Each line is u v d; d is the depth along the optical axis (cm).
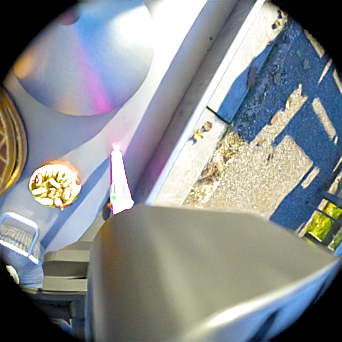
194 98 21.5
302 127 161.8
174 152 21.5
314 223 265.5
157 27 20.2
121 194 12.9
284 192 192.9
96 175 25.2
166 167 21.9
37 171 21.1
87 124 22.1
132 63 17.3
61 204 23.2
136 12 15.6
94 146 23.5
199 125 121.9
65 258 7.2
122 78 17.6
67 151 22.4
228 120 128.6
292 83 136.3
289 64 127.8
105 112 22.1
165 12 19.7
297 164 181.7
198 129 122.9
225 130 131.5
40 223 24.8
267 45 114.8
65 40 11.4
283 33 115.0
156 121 25.1
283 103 141.1
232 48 18.7
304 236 269.0
